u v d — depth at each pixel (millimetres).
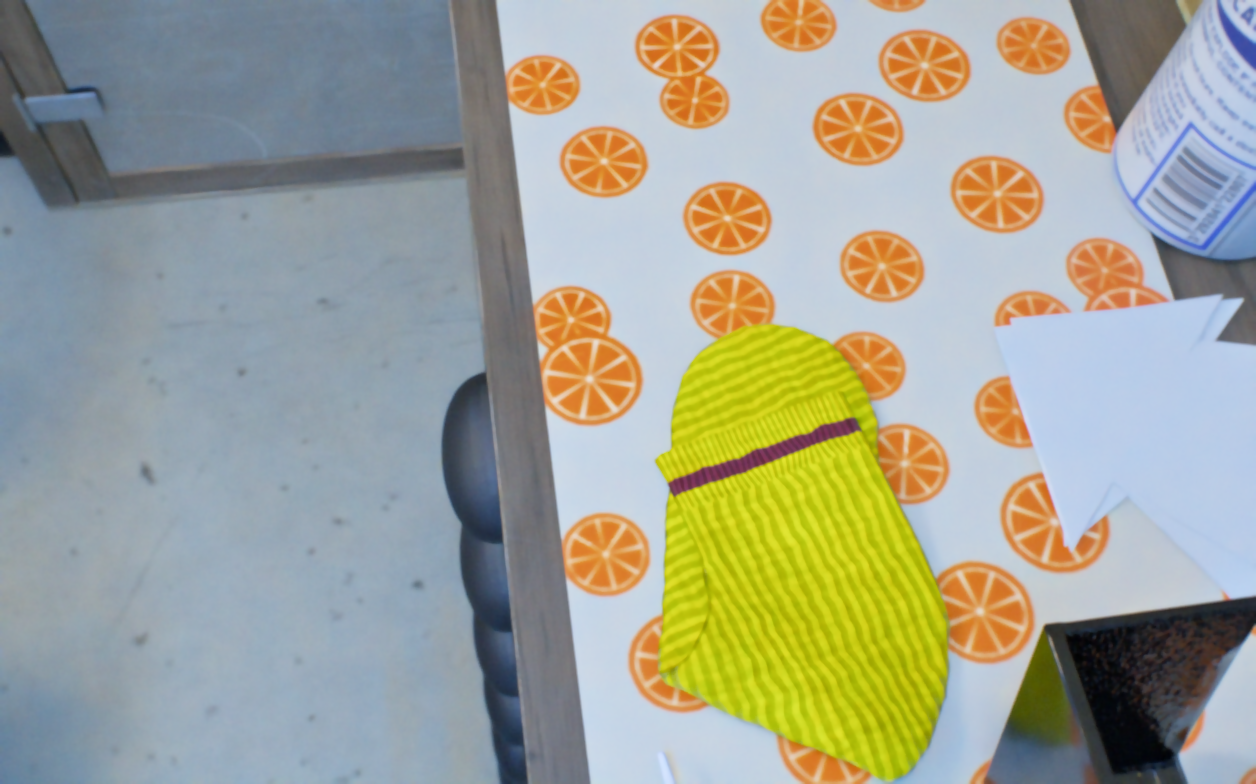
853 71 629
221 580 1561
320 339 1697
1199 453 547
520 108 614
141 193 1755
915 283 581
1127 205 597
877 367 563
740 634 493
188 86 1596
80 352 1681
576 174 600
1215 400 557
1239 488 540
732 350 559
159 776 1465
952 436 550
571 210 592
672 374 559
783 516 523
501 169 604
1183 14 651
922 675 500
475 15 641
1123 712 456
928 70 630
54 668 1512
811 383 553
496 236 589
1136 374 561
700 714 499
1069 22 645
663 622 512
